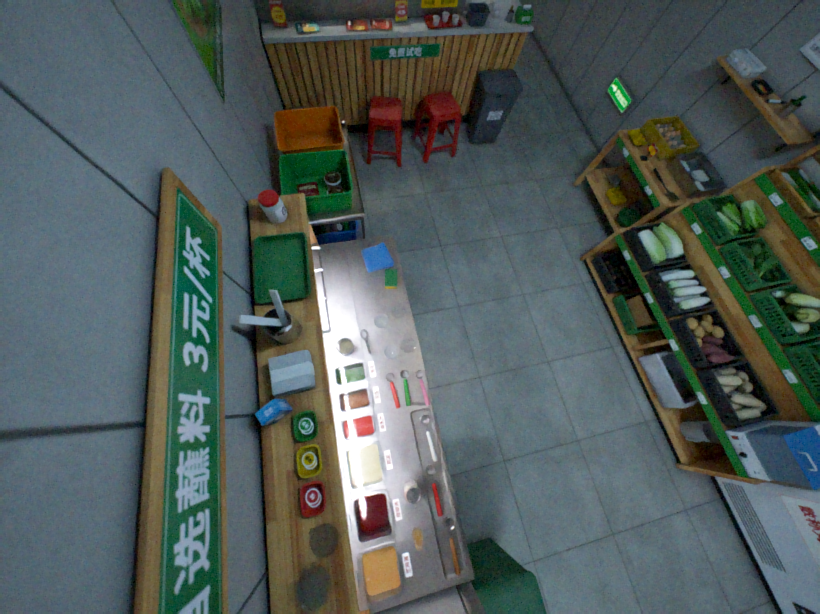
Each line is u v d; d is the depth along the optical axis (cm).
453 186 284.5
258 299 99.0
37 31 40.8
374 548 111.8
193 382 57.0
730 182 214.5
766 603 188.1
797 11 171.3
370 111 245.3
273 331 95.5
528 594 137.0
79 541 34.4
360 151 290.4
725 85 207.7
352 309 144.2
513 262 260.5
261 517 80.2
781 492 171.7
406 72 253.4
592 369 232.4
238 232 101.0
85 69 47.9
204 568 50.7
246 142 129.4
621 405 224.4
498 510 194.1
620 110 282.9
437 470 122.8
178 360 53.8
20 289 33.1
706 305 200.8
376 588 110.7
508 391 221.3
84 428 38.0
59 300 37.1
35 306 34.3
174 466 48.0
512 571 146.5
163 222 57.6
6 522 28.4
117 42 56.9
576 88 330.5
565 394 223.9
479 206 278.7
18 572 28.6
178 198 63.4
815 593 165.0
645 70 257.0
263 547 78.3
